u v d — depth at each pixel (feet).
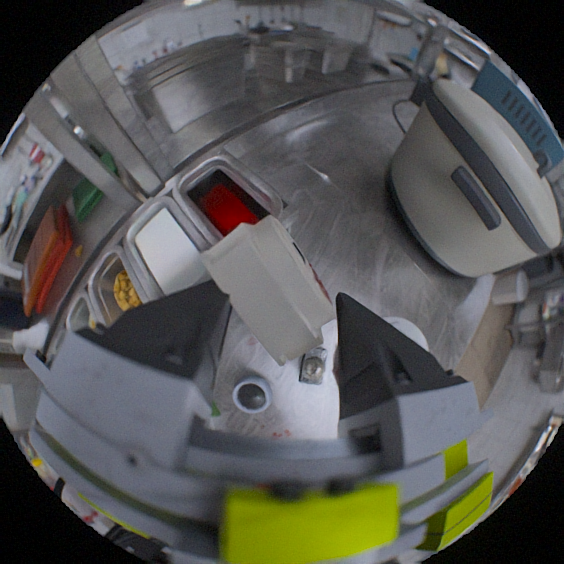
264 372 0.958
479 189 0.460
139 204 1.006
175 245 0.835
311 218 1.124
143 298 0.730
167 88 0.690
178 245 0.835
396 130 1.333
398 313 1.007
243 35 0.564
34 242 0.702
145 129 0.649
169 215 0.868
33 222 2.666
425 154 0.682
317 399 0.924
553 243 0.242
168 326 0.169
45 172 1.774
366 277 1.051
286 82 1.221
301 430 0.886
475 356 3.564
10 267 1.480
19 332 0.759
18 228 1.488
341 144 1.261
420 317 0.998
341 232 1.105
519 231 0.388
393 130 1.330
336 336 0.991
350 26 2.854
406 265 1.062
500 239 0.515
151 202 0.828
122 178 1.022
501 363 3.408
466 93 0.321
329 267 1.064
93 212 0.975
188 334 0.178
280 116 1.116
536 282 3.347
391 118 1.380
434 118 0.511
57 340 0.680
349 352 0.248
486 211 0.464
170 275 0.807
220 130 1.067
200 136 1.062
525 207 0.300
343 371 0.253
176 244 0.836
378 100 1.463
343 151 1.243
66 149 0.350
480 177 0.439
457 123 0.401
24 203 1.499
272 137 1.268
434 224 0.840
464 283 1.033
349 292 1.035
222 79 0.881
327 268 1.063
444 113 0.435
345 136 1.284
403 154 0.886
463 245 0.742
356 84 1.263
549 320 1.624
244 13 1.966
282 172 1.198
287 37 3.827
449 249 0.847
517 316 3.318
